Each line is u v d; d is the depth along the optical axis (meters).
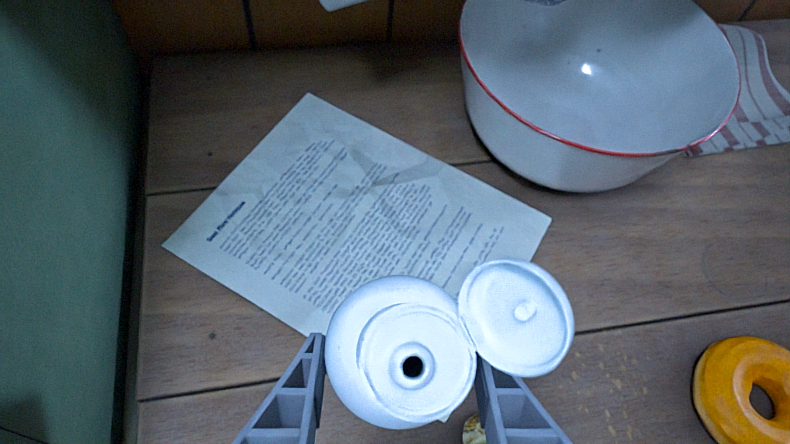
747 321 0.489
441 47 0.634
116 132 0.499
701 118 0.489
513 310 0.139
